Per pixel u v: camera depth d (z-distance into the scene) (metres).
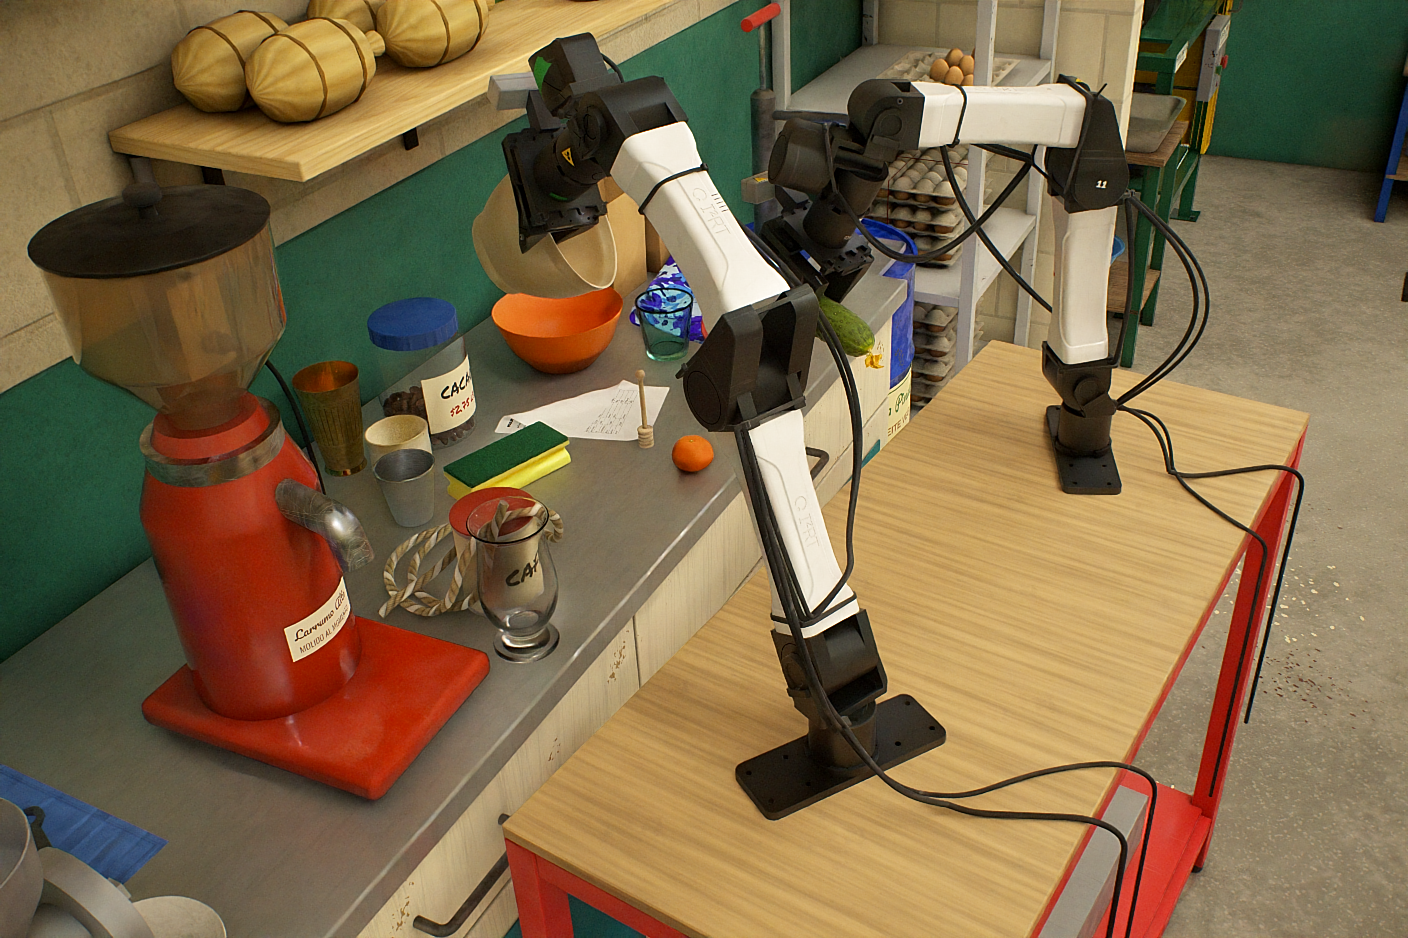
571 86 1.153
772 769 1.218
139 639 1.428
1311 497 3.057
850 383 1.242
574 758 1.257
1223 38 3.918
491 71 1.514
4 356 1.340
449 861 1.270
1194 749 2.405
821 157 1.387
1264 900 2.119
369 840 1.171
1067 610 1.406
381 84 1.488
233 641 1.199
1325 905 2.105
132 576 1.528
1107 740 1.241
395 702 1.263
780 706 1.303
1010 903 1.090
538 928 1.247
